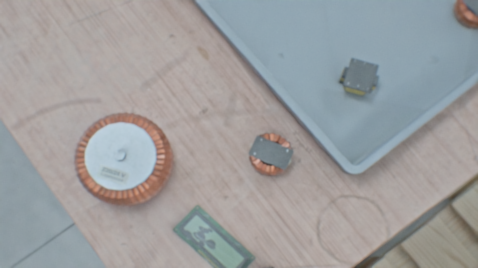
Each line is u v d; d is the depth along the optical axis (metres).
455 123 0.653
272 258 0.625
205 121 0.656
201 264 0.625
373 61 0.664
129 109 0.660
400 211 0.634
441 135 0.651
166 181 0.621
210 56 0.671
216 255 0.615
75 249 1.465
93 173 0.599
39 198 1.491
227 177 0.643
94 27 0.680
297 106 0.612
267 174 0.629
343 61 0.665
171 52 0.673
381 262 1.312
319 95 0.657
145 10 0.683
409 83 0.659
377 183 0.640
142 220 0.635
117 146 0.605
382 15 0.675
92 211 0.637
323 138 0.605
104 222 0.634
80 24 0.681
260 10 0.678
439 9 0.676
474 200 1.338
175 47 0.674
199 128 0.654
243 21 0.675
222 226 0.633
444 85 0.658
